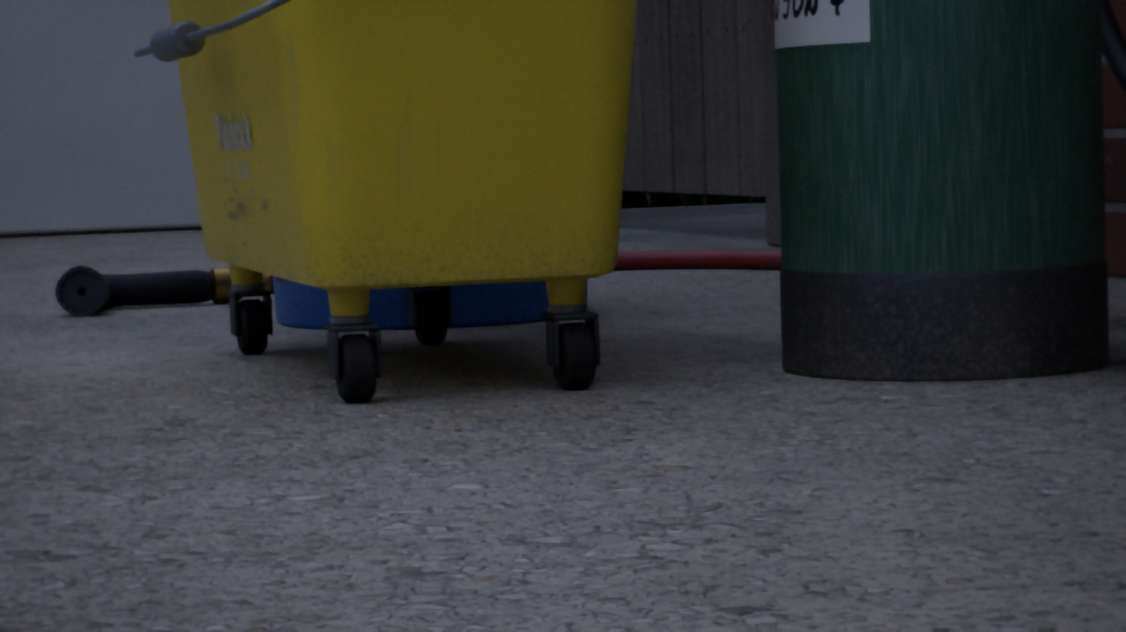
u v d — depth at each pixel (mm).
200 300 2450
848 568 897
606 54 1502
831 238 1553
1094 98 1562
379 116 1469
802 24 1561
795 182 1581
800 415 1371
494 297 2069
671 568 909
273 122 1519
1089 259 1559
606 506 1063
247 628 822
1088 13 1553
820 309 1563
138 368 1786
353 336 1503
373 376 1493
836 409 1394
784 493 1084
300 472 1202
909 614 811
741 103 3394
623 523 1016
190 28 1617
